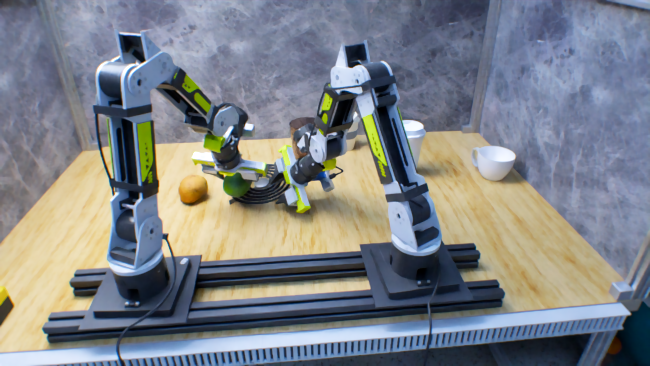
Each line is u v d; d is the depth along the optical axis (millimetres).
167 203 1169
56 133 1293
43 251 991
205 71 1392
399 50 1421
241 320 792
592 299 853
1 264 951
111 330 771
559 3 1065
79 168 1348
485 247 999
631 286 853
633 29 840
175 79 743
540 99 1172
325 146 960
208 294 872
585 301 849
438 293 809
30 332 786
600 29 930
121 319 755
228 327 788
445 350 1692
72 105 1378
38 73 1212
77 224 1085
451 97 1524
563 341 1723
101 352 752
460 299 795
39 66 1219
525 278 908
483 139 1526
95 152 1447
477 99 1506
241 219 1102
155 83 704
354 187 1239
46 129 1240
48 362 734
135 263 738
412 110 1534
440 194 1204
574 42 1019
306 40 1375
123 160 751
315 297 810
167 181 1274
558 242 1013
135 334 774
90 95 1392
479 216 1109
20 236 1041
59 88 1323
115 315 759
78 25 1283
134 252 756
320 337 781
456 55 1449
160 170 1334
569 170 1065
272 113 1487
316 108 1494
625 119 875
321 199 1184
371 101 774
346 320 812
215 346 765
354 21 1360
